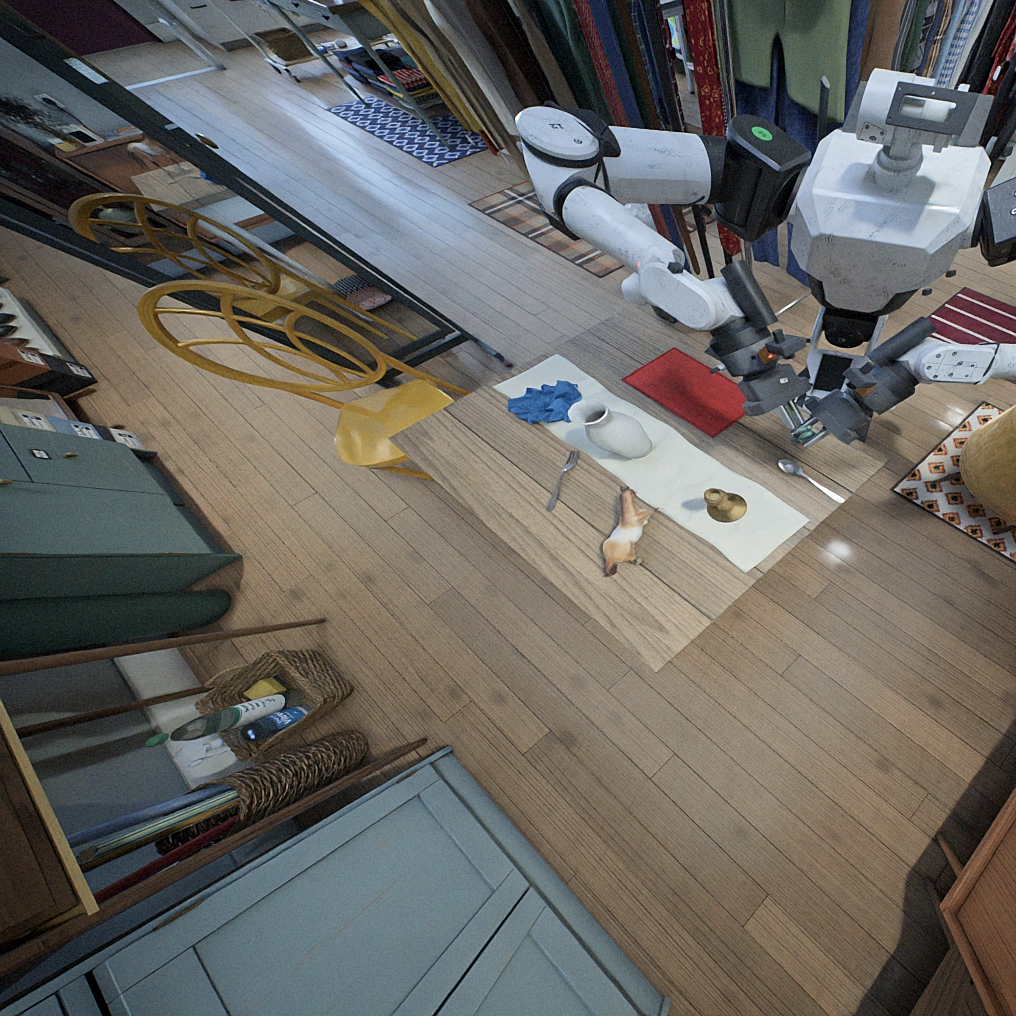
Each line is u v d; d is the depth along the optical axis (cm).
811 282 69.0
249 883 68.7
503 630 130.5
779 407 54.0
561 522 75.7
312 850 77.2
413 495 152.3
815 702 122.0
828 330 87.9
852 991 94.5
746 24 85.8
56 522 110.7
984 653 128.9
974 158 47.4
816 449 83.8
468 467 80.9
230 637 108.5
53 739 95.3
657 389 90.3
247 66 327.4
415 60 154.0
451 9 130.7
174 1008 54.8
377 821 88.1
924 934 99.1
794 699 122.3
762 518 76.4
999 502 112.3
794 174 50.4
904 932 99.2
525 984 79.4
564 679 124.2
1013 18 155.3
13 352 159.7
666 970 95.8
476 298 203.1
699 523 75.8
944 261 54.5
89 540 111.9
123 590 122.1
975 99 35.1
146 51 339.0
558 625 131.4
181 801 85.4
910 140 40.8
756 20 84.1
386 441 114.8
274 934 65.9
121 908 61.7
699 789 111.9
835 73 83.0
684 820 108.8
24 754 68.7
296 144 271.1
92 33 326.9
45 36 189.1
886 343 48.2
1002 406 174.8
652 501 77.8
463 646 128.2
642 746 116.4
